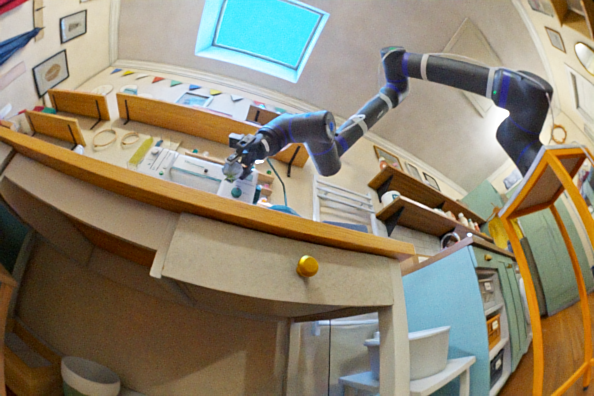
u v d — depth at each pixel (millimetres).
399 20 1158
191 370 535
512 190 1800
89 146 839
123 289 597
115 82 1238
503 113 1559
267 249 297
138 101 974
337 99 1928
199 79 1681
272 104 1843
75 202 209
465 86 473
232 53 1813
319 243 343
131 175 248
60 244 359
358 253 357
